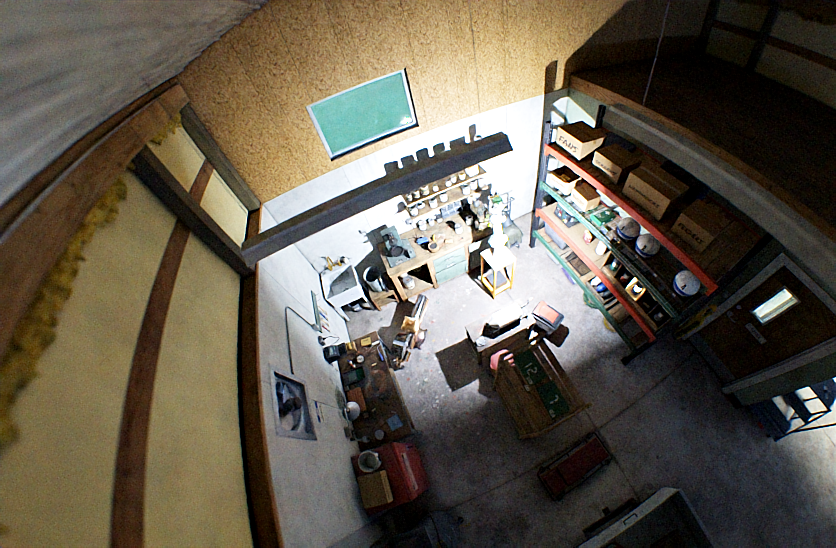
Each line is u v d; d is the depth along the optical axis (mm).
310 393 2413
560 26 2818
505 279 4345
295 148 2922
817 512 1293
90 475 578
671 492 1697
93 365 793
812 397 2035
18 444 405
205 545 831
